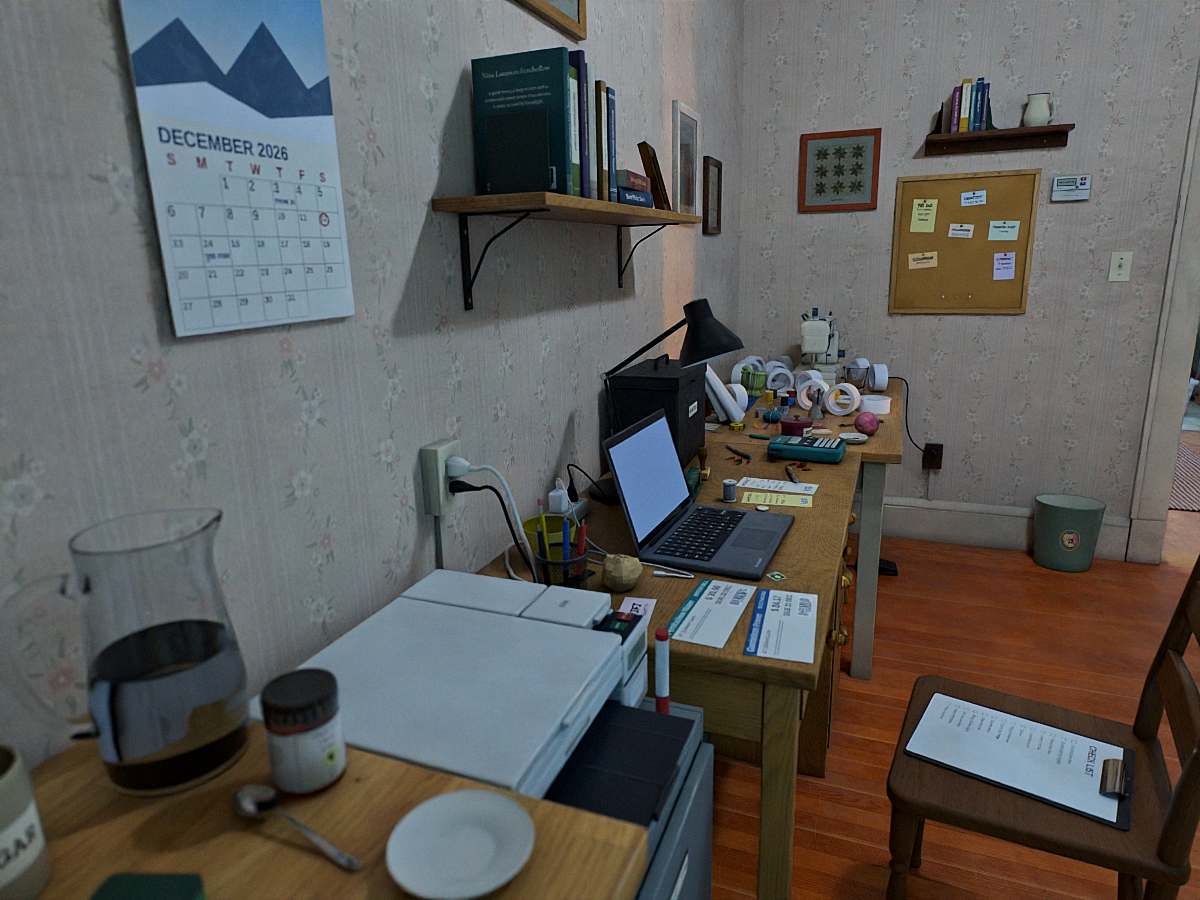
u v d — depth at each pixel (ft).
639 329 7.169
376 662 2.828
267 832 1.862
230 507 2.824
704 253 9.326
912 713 4.606
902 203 10.294
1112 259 9.571
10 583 2.126
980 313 10.237
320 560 3.297
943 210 10.129
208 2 2.561
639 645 3.210
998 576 9.917
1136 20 8.950
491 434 4.639
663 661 3.094
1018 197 9.774
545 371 5.298
